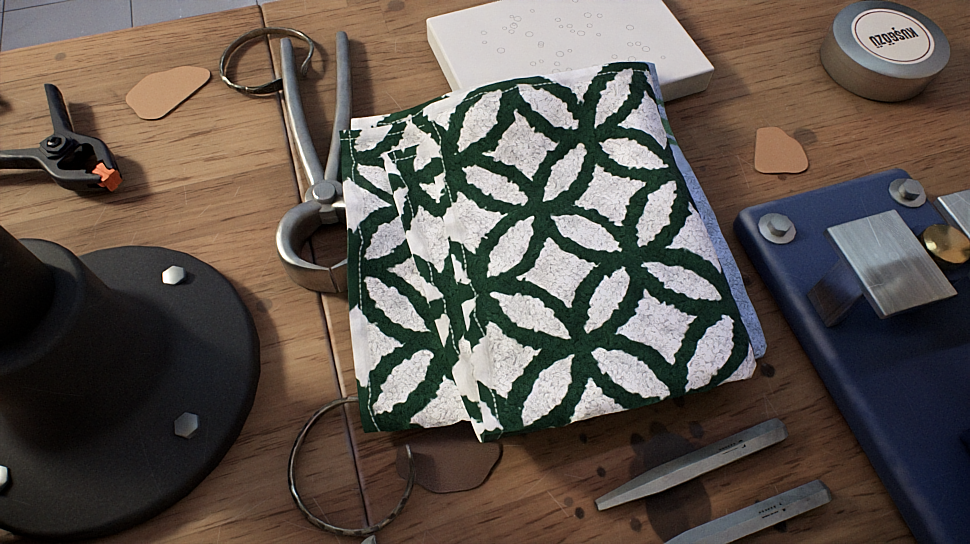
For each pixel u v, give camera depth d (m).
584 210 0.352
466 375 0.314
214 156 0.408
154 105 0.426
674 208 0.344
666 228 0.341
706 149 0.416
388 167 0.368
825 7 0.485
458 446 0.319
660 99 0.405
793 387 0.337
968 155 0.416
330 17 0.473
